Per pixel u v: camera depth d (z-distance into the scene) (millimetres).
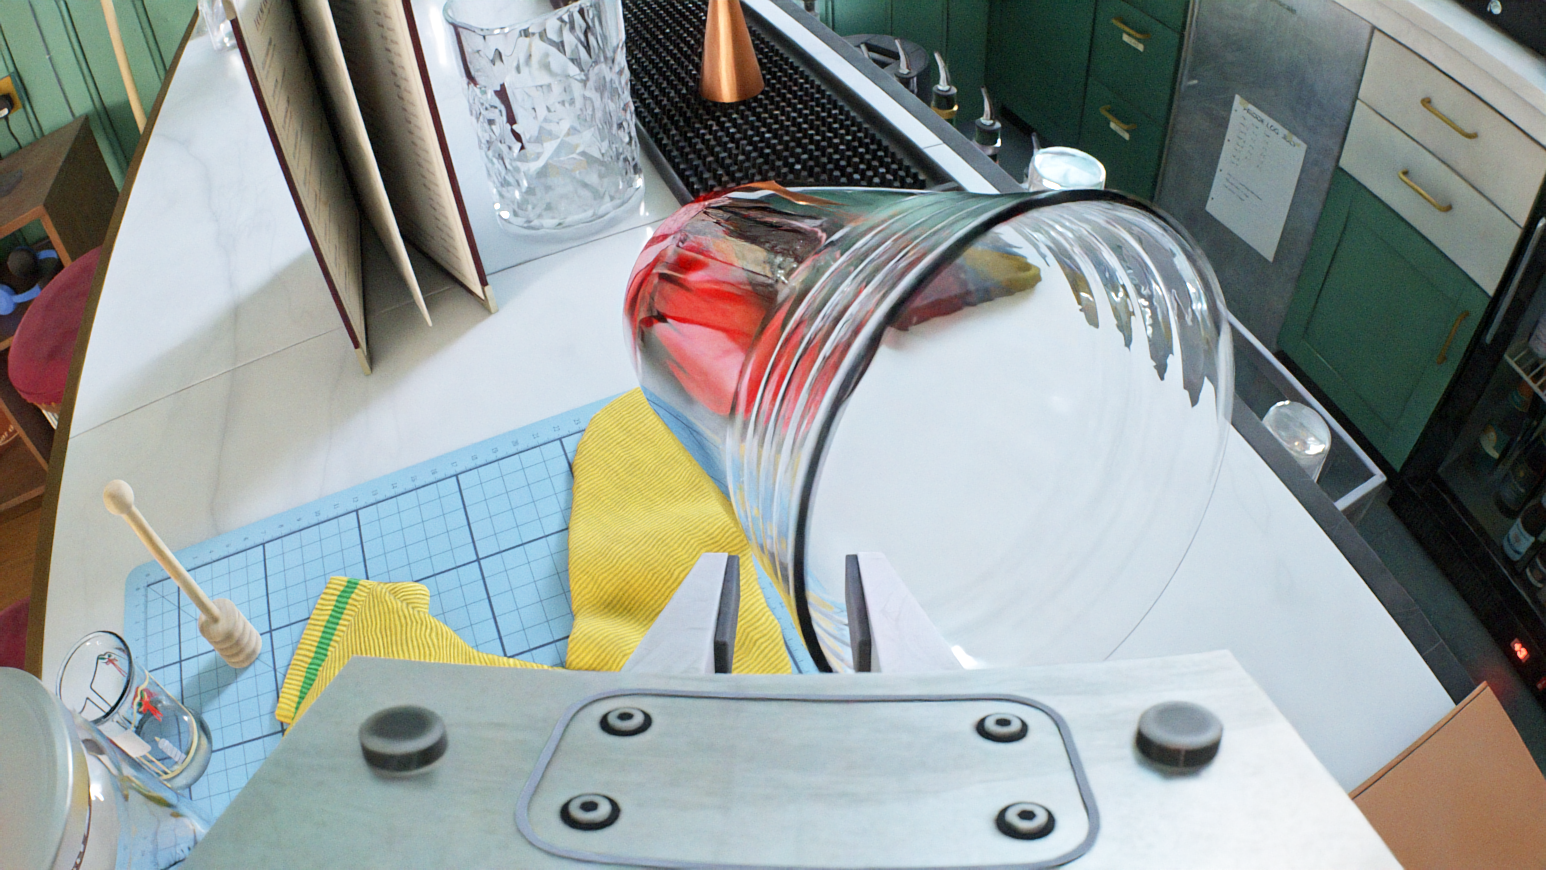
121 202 636
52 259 1551
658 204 543
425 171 445
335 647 325
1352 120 1359
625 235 524
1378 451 1616
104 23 1447
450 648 332
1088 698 61
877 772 54
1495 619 1306
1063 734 56
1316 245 1559
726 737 59
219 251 560
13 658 661
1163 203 2020
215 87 775
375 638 326
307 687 330
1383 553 1503
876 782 53
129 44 1510
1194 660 64
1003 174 550
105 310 531
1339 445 567
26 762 174
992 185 542
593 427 416
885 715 61
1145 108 1918
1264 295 1792
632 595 351
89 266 1112
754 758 56
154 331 507
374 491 403
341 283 440
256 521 397
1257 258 1776
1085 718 58
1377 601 327
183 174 651
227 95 753
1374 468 541
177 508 405
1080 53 2054
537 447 415
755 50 671
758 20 706
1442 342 1311
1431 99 1163
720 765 55
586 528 375
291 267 536
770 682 66
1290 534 356
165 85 809
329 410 445
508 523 387
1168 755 51
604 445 408
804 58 652
